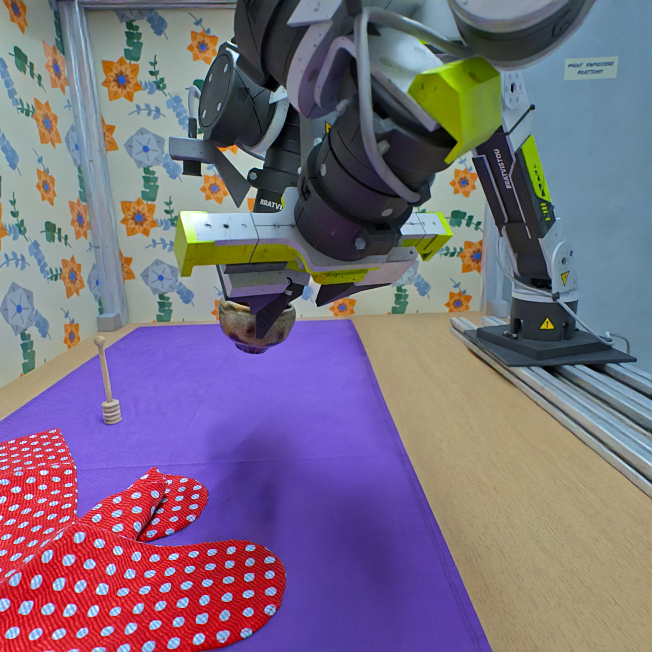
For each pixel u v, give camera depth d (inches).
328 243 10.10
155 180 39.97
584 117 51.48
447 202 41.53
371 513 15.02
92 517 13.75
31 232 30.78
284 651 10.37
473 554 13.17
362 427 21.01
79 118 37.08
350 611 11.37
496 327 30.15
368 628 10.89
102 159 38.82
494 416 21.84
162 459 18.68
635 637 10.52
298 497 15.97
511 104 20.31
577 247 55.12
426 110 7.35
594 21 49.10
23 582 11.49
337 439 19.96
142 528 14.03
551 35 7.37
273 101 13.42
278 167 15.04
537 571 12.50
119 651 10.32
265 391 25.56
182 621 11.04
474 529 14.20
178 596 11.77
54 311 33.21
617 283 56.37
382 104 7.45
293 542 13.80
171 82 38.12
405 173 8.32
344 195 8.97
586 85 50.66
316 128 10.65
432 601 11.59
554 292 25.89
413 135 7.49
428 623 10.98
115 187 39.97
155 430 21.25
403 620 11.08
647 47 49.87
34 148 31.46
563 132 51.82
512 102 20.32
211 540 13.97
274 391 25.53
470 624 10.92
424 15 9.08
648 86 50.86
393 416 22.12
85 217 38.37
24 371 29.50
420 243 12.61
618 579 12.16
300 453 18.88
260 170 15.31
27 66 30.99
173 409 23.50
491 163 22.91
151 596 11.79
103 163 38.91
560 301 25.81
